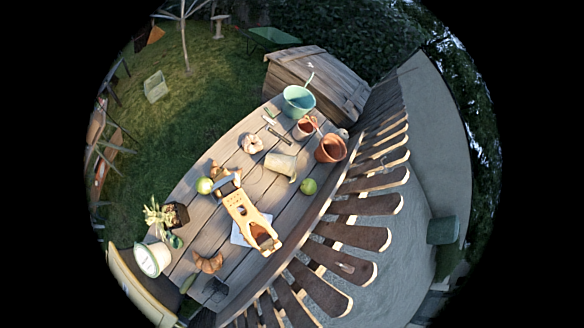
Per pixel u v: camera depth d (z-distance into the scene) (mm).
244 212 361
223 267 371
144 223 695
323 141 576
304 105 675
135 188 720
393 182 361
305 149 629
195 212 399
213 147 489
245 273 393
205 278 323
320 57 976
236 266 406
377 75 1794
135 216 623
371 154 626
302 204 553
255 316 283
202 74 1389
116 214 429
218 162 482
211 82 1370
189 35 1514
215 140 1231
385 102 938
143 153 853
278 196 529
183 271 292
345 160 579
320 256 402
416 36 607
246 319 291
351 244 337
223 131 1283
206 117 1267
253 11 1526
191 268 315
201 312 500
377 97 1290
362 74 1957
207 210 419
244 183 498
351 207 482
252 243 234
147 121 939
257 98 1575
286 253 387
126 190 632
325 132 702
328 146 626
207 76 1378
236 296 333
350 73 1070
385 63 1514
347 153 619
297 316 212
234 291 345
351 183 616
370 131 859
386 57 1342
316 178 607
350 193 578
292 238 444
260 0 1218
